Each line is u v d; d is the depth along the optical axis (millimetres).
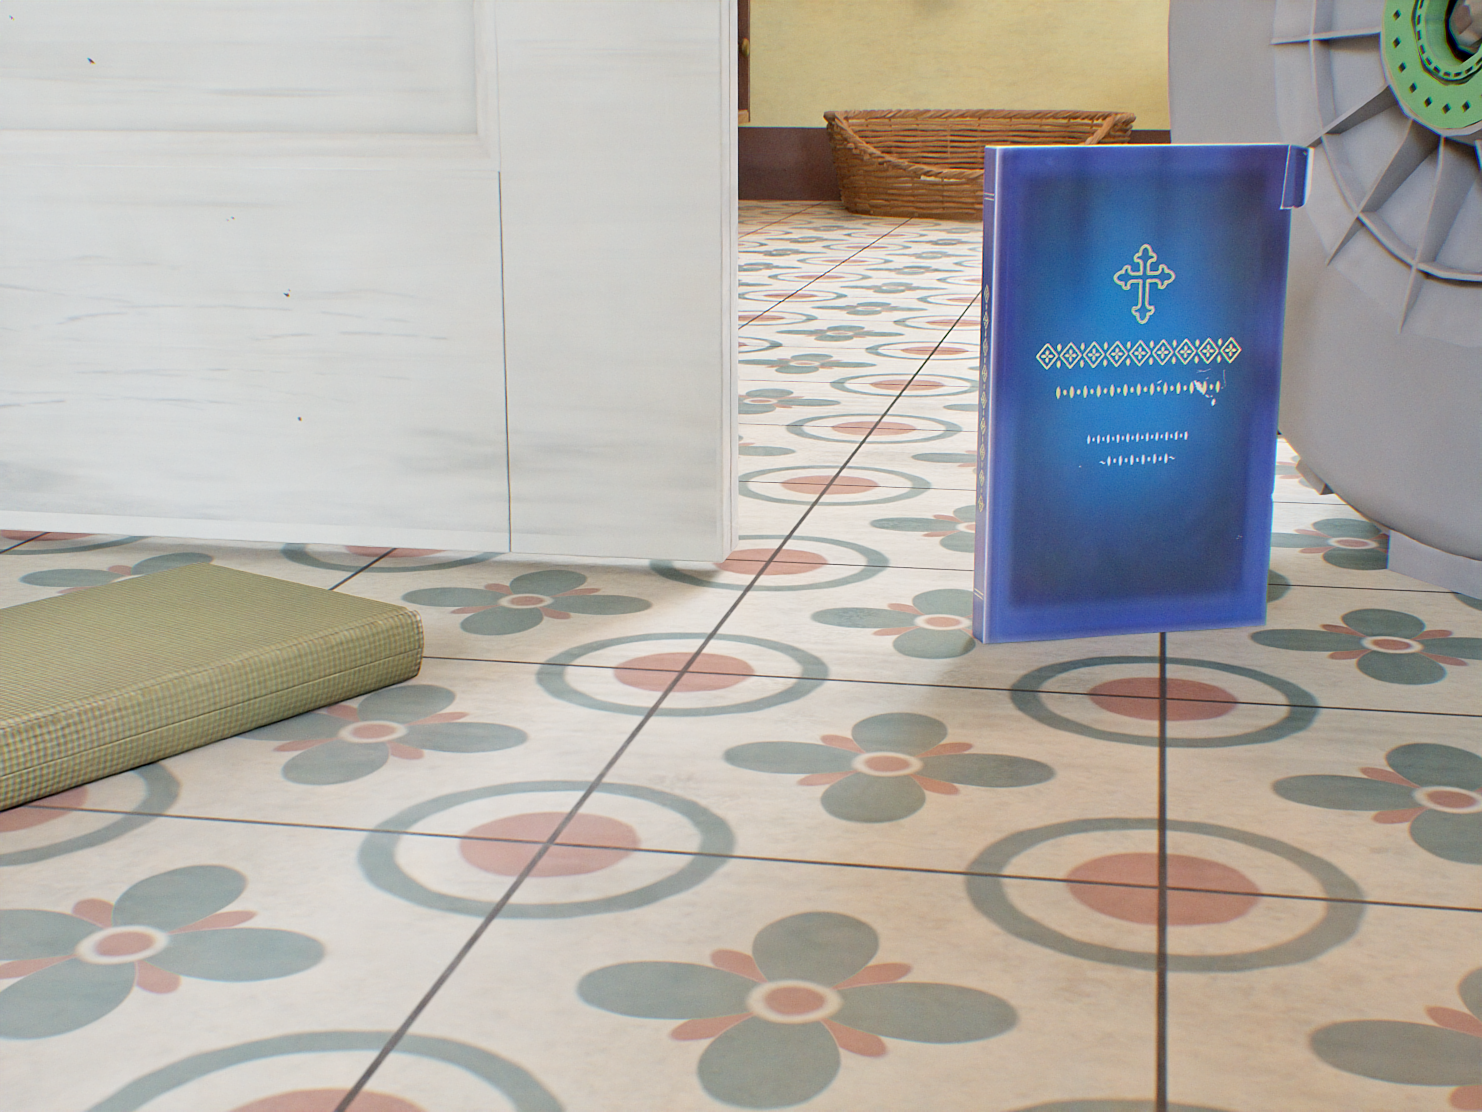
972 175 3253
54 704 727
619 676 866
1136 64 3554
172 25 1016
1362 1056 538
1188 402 908
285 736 789
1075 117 3516
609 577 1031
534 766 756
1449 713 819
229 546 1095
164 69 1026
